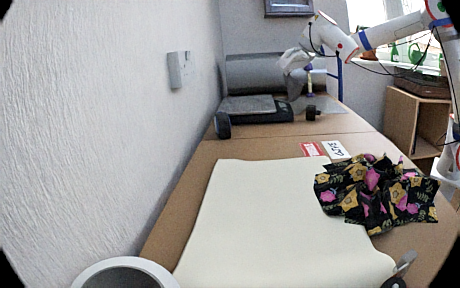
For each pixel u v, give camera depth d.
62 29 0.185
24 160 0.143
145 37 0.399
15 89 0.131
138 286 0.165
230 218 0.337
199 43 0.819
